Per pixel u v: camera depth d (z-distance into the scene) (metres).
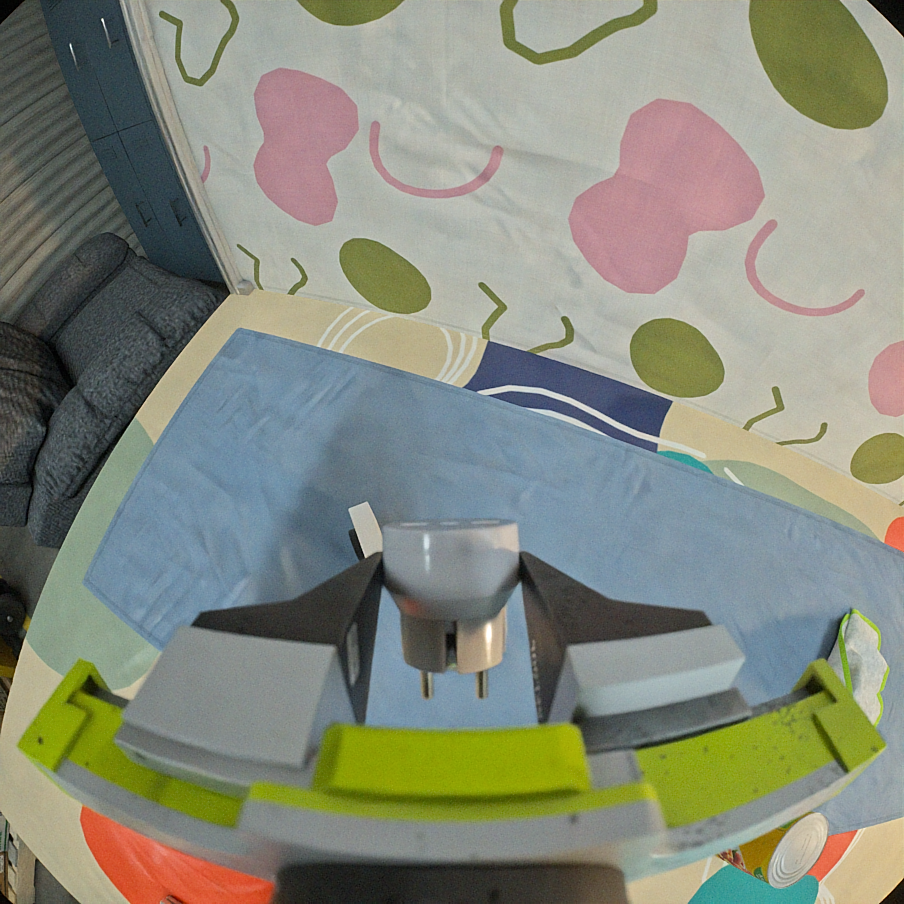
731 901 0.184
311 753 0.055
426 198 0.360
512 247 0.379
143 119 0.895
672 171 0.247
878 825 0.168
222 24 0.207
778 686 0.302
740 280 0.297
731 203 0.244
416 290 0.478
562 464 0.428
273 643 0.075
